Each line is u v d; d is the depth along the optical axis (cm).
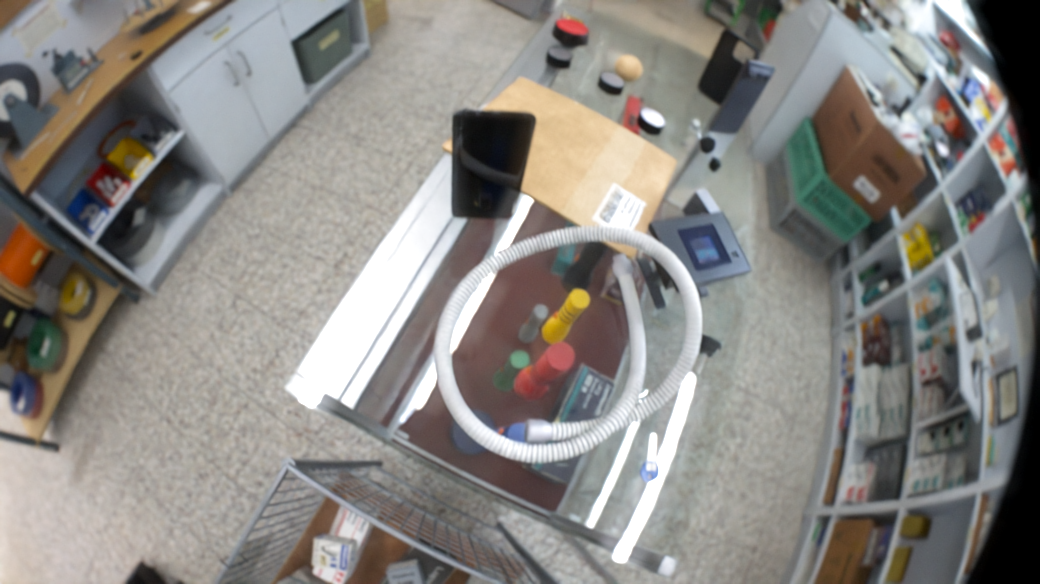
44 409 116.4
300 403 131.1
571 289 65.7
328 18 184.8
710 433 114.2
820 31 80.8
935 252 55.0
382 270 43.7
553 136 49.4
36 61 84.9
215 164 150.9
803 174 120.8
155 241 147.9
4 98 66.5
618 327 88.1
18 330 125.2
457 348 88.9
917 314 60.5
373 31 227.9
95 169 127.5
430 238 45.0
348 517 62.7
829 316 125.2
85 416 130.3
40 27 77.2
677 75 200.8
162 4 98.0
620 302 89.2
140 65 92.6
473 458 78.6
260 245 159.3
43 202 84.6
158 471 120.9
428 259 44.6
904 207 75.5
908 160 57.9
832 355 116.7
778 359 121.4
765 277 137.6
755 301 133.5
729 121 47.5
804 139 121.8
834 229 116.1
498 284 94.8
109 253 135.4
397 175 169.5
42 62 88.0
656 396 31.8
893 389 70.2
